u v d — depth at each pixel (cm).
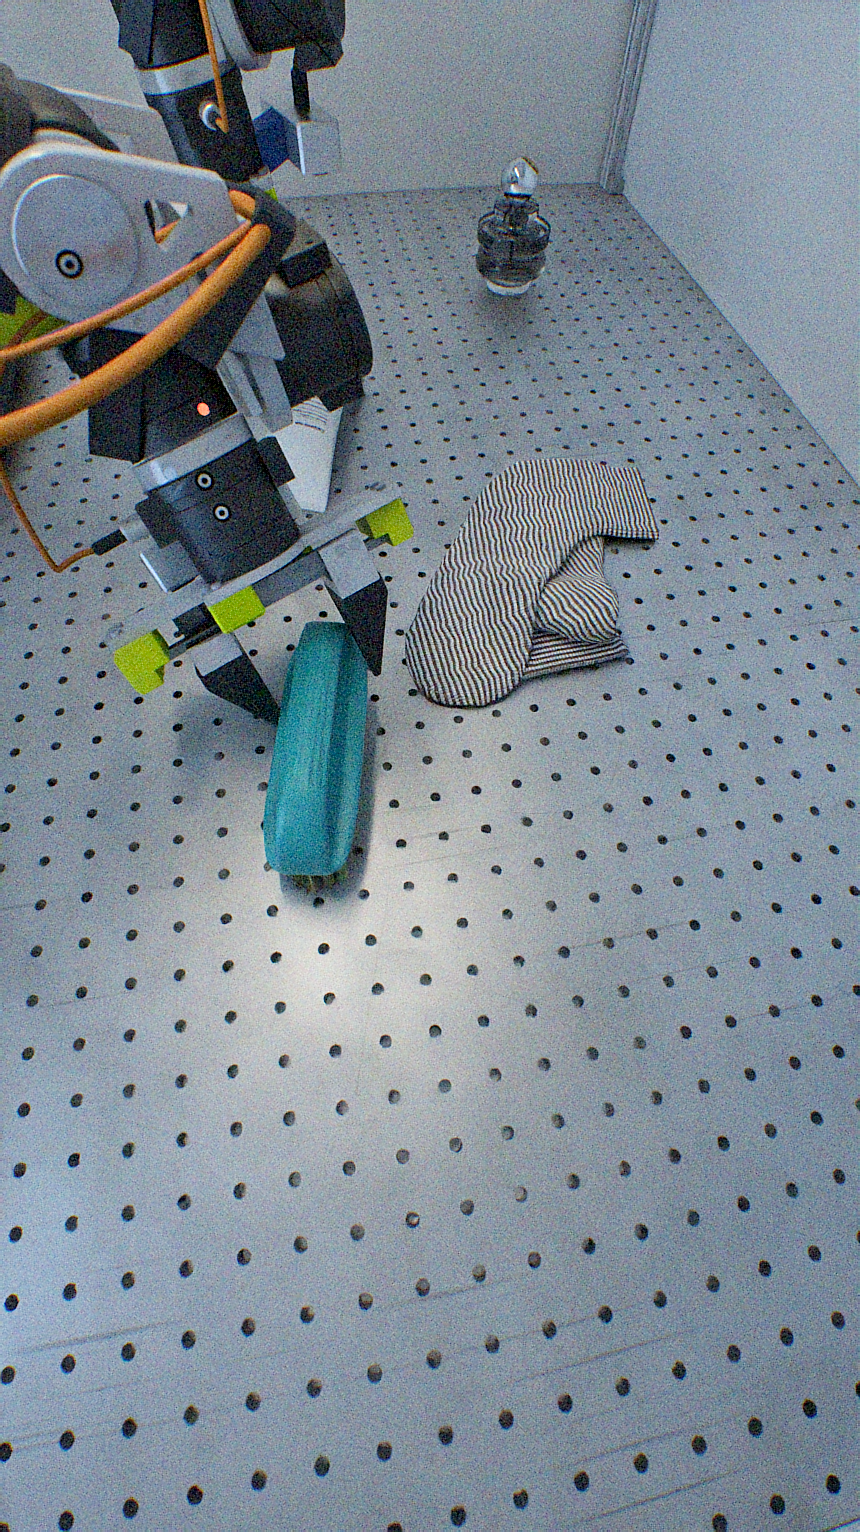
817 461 55.5
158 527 29.3
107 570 47.3
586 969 34.1
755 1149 30.1
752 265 61.6
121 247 19.9
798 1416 25.2
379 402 58.0
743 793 39.4
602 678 43.4
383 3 65.4
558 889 36.2
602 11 68.7
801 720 42.1
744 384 61.0
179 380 26.1
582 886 36.3
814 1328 26.7
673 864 37.1
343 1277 27.4
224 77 33.6
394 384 59.4
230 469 28.1
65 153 17.6
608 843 37.6
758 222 59.6
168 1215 28.4
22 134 17.2
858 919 35.6
